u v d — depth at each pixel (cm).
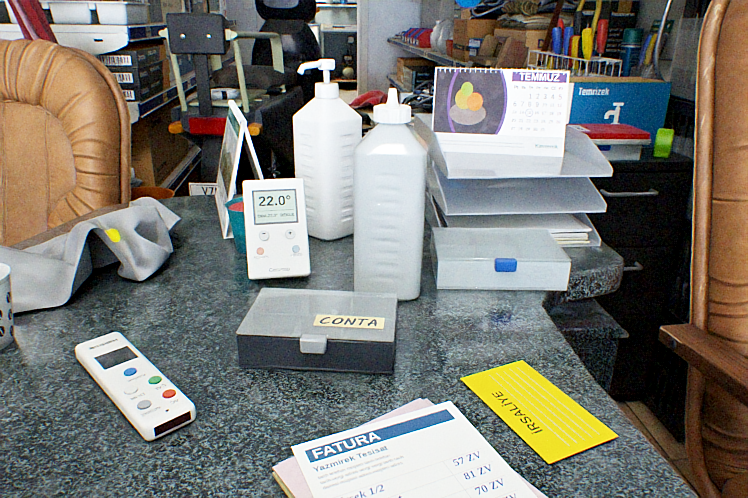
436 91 97.5
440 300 71.8
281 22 279.6
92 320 65.8
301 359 56.6
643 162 138.8
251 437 48.1
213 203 106.7
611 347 104.0
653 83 147.5
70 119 123.0
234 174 87.1
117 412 50.8
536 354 60.6
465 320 67.1
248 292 73.0
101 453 46.1
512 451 47.0
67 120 123.3
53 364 57.5
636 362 162.1
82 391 53.5
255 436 48.2
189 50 164.0
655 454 46.9
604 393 54.5
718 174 85.4
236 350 60.4
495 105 96.4
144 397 49.8
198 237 90.5
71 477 43.7
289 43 270.1
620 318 155.8
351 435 47.2
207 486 43.0
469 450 45.8
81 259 68.8
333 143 84.3
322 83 85.6
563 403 52.6
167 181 211.0
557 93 95.0
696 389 92.1
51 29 148.5
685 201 144.4
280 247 74.8
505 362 59.1
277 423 49.8
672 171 141.9
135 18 176.1
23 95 126.3
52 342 61.3
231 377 55.9
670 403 158.2
